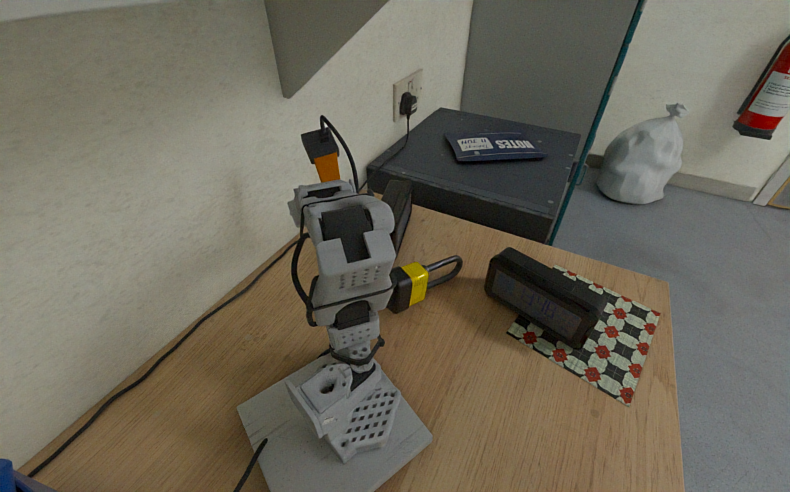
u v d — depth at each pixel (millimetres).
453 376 435
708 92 1874
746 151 1941
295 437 365
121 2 124
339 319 334
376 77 721
